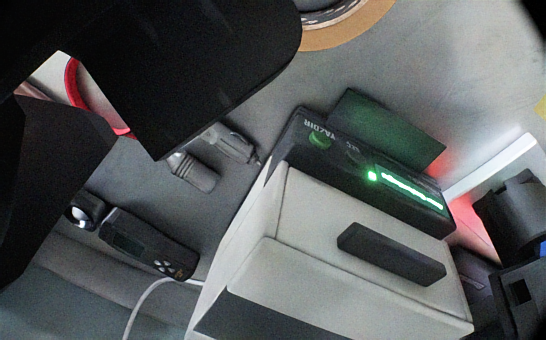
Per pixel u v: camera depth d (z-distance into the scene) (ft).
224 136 0.732
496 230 0.624
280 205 0.461
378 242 0.417
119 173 0.986
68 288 1.277
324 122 0.672
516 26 0.480
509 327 0.440
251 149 0.753
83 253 1.346
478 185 0.680
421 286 0.466
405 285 0.451
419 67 0.586
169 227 1.129
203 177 0.822
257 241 0.426
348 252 0.441
